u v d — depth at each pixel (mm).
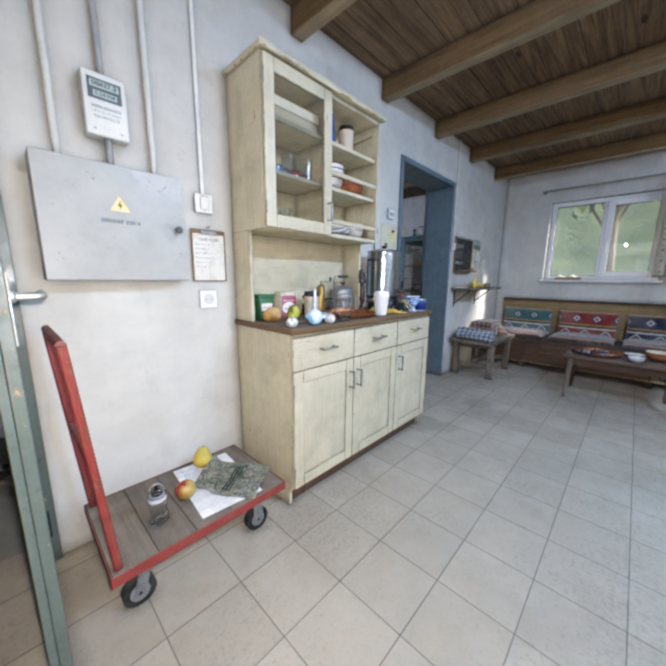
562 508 1500
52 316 1116
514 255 4407
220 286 1551
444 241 3316
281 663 888
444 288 3380
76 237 1060
